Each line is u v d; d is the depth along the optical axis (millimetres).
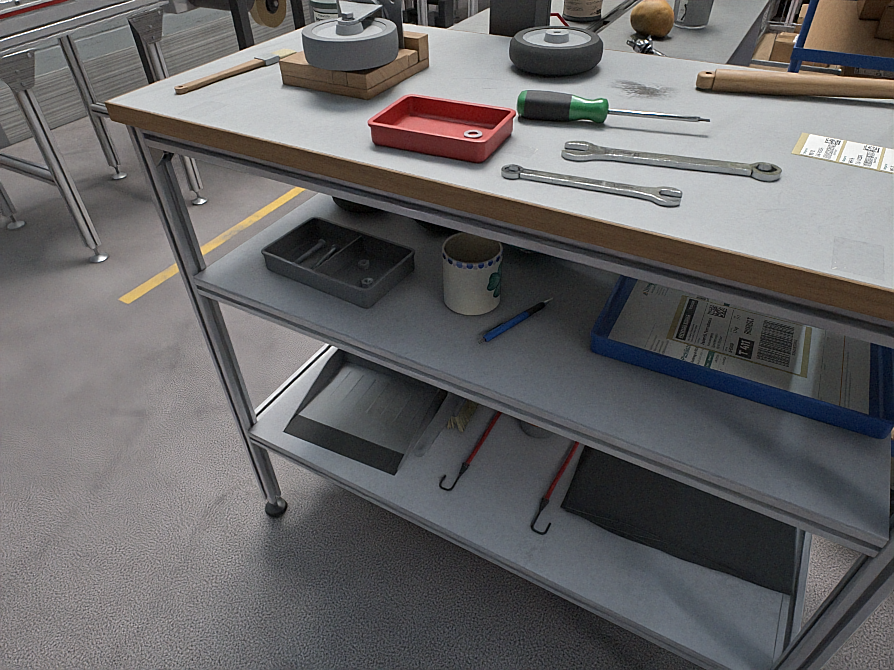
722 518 984
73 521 1341
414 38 805
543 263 932
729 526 973
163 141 781
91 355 1760
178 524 1330
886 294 437
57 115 3081
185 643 1137
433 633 1141
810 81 706
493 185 570
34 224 2349
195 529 1320
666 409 700
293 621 1164
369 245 951
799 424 678
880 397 701
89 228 2068
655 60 844
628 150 607
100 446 1502
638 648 1113
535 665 1094
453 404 1105
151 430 1538
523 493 1037
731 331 794
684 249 494
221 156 741
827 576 1209
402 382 1242
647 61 842
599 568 931
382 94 764
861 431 662
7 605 1199
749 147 622
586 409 702
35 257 2168
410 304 861
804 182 561
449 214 619
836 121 668
